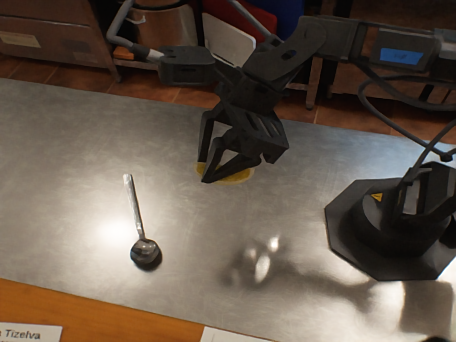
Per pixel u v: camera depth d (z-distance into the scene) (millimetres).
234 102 429
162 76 388
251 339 387
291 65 400
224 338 386
